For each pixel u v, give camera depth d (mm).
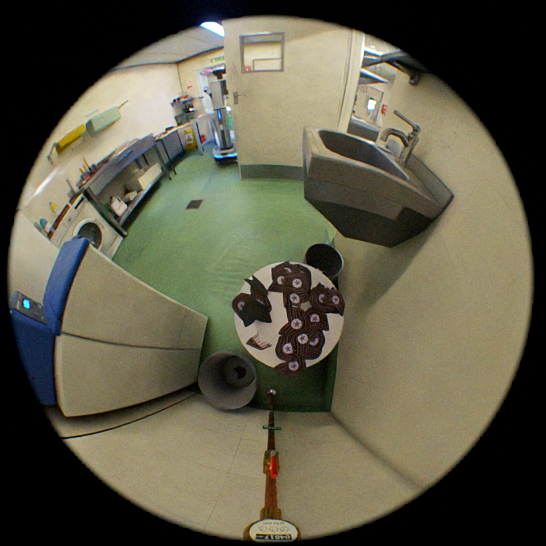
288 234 1230
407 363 265
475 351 76
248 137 1113
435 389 140
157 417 296
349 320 697
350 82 416
